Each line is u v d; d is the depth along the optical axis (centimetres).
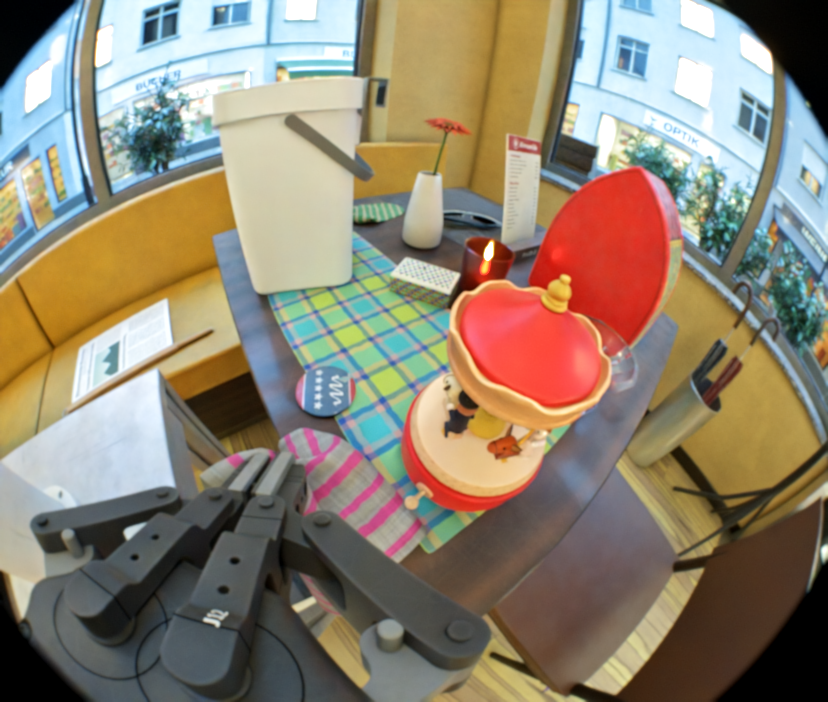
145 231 66.4
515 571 17.0
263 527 6.3
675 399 78.4
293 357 29.8
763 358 49.5
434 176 39.1
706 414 64.1
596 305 33.4
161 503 6.0
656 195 20.6
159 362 60.2
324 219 30.5
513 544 18.6
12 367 40.1
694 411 68.3
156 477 16.7
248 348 30.1
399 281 36.5
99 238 55.5
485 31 79.0
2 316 31.3
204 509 6.4
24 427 33.7
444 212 53.9
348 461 20.0
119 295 70.3
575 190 101.1
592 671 20.2
